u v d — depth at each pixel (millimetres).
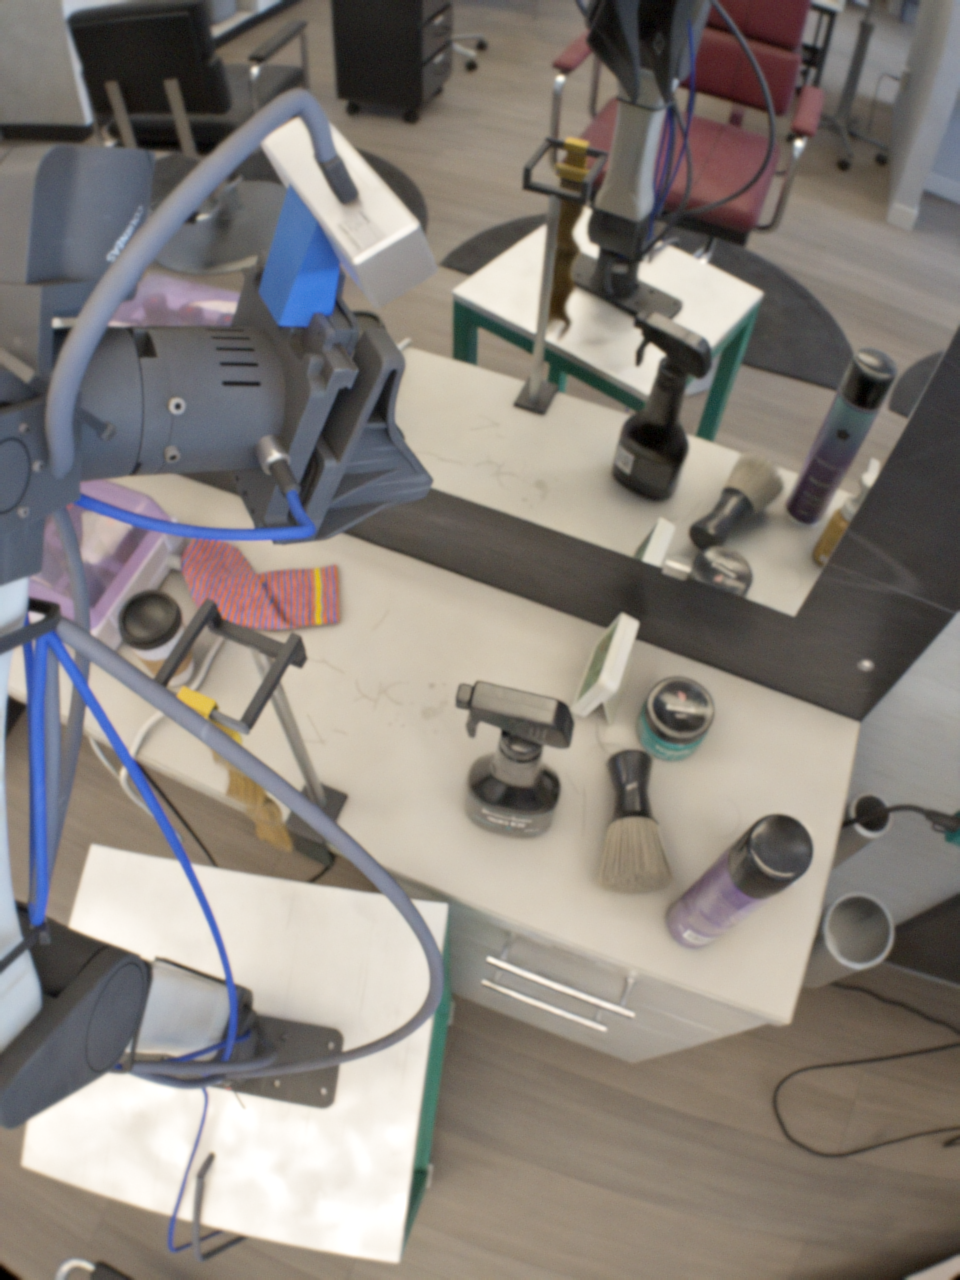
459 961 1119
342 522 385
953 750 905
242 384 304
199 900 358
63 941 340
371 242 252
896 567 685
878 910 803
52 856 291
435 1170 1358
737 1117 1414
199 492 1009
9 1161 1284
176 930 722
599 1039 1275
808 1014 1514
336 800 816
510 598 947
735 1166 1366
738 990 740
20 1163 1286
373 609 934
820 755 863
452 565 954
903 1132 1384
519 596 952
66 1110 629
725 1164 1368
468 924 888
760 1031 1499
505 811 749
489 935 894
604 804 830
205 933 722
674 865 801
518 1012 1340
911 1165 1346
